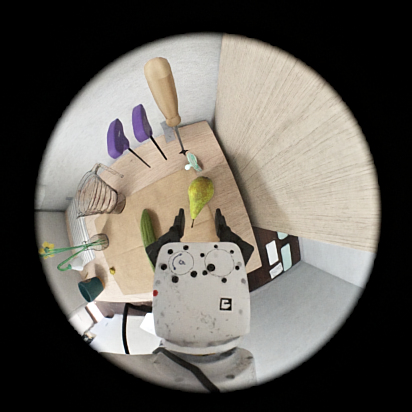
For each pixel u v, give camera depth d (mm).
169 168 260
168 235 136
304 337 277
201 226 255
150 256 111
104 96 76
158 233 252
